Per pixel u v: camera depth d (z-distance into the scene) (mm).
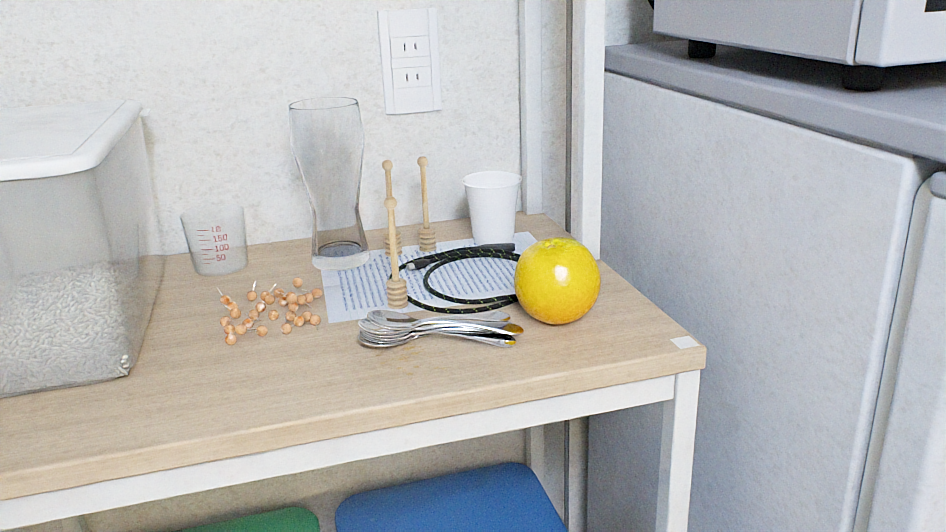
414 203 969
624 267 918
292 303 726
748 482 716
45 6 786
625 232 902
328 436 568
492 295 750
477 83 936
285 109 886
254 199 913
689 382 648
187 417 568
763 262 647
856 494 583
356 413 568
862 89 569
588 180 787
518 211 994
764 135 622
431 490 1043
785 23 594
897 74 633
